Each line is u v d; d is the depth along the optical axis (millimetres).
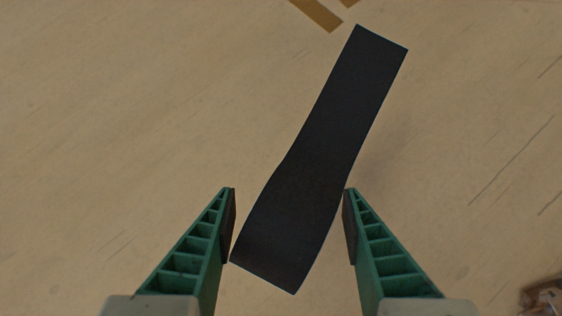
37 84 440
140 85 438
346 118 208
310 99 430
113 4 477
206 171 402
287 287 166
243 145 412
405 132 415
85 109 428
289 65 445
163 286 128
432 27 460
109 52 454
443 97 429
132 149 412
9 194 396
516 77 436
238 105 428
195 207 390
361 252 144
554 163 401
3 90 438
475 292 359
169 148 412
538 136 412
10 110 429
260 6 474
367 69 211
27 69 447
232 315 355
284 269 160
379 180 397
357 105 209
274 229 159
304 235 158
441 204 388
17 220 387
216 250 145
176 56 451
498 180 396
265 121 421
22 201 394
